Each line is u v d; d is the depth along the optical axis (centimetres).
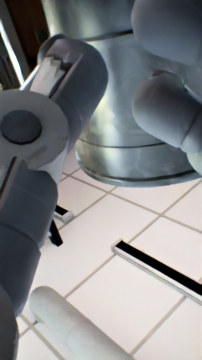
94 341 175.2
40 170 6.6
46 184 6.6
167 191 300.3
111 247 253.6
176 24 6.9
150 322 202.9
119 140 39.2
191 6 6.8
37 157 6.5
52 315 196.2
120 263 246.2
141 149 38.6
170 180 39.6
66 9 34.7
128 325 204.9
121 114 37.4
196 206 275.2
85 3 33.1
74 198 327.4
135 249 244.9
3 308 5.2
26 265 6.1
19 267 5.9
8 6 405.9
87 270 248.7
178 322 198.5
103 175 43.2
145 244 255.3
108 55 34.5
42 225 6.5
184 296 211.0
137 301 216.9
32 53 424.3
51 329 216.0
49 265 262.6
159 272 223.2
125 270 239.8
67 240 280.8
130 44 33.4
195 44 7.0
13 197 6.1
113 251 254.2
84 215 302.1
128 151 39.2
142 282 227.8
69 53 7.9
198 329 192.1
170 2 6.9
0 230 5.8
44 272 257.9
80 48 8.0
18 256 5.9
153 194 301.8
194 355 181.1
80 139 43.9
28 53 431.1
